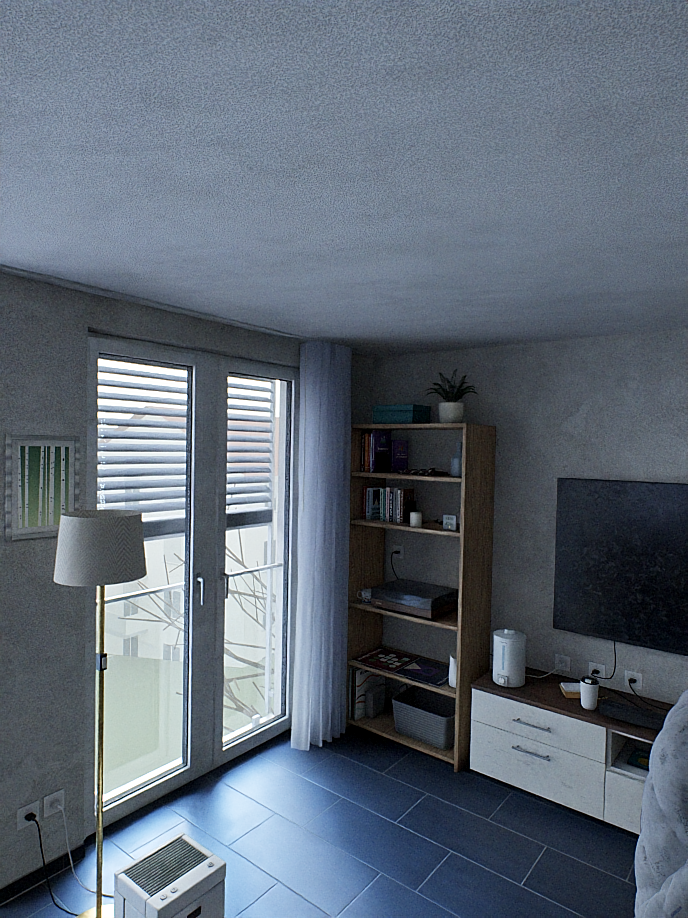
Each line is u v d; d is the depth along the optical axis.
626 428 3.032
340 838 2.638
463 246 1.779
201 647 3.069
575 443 3.192
